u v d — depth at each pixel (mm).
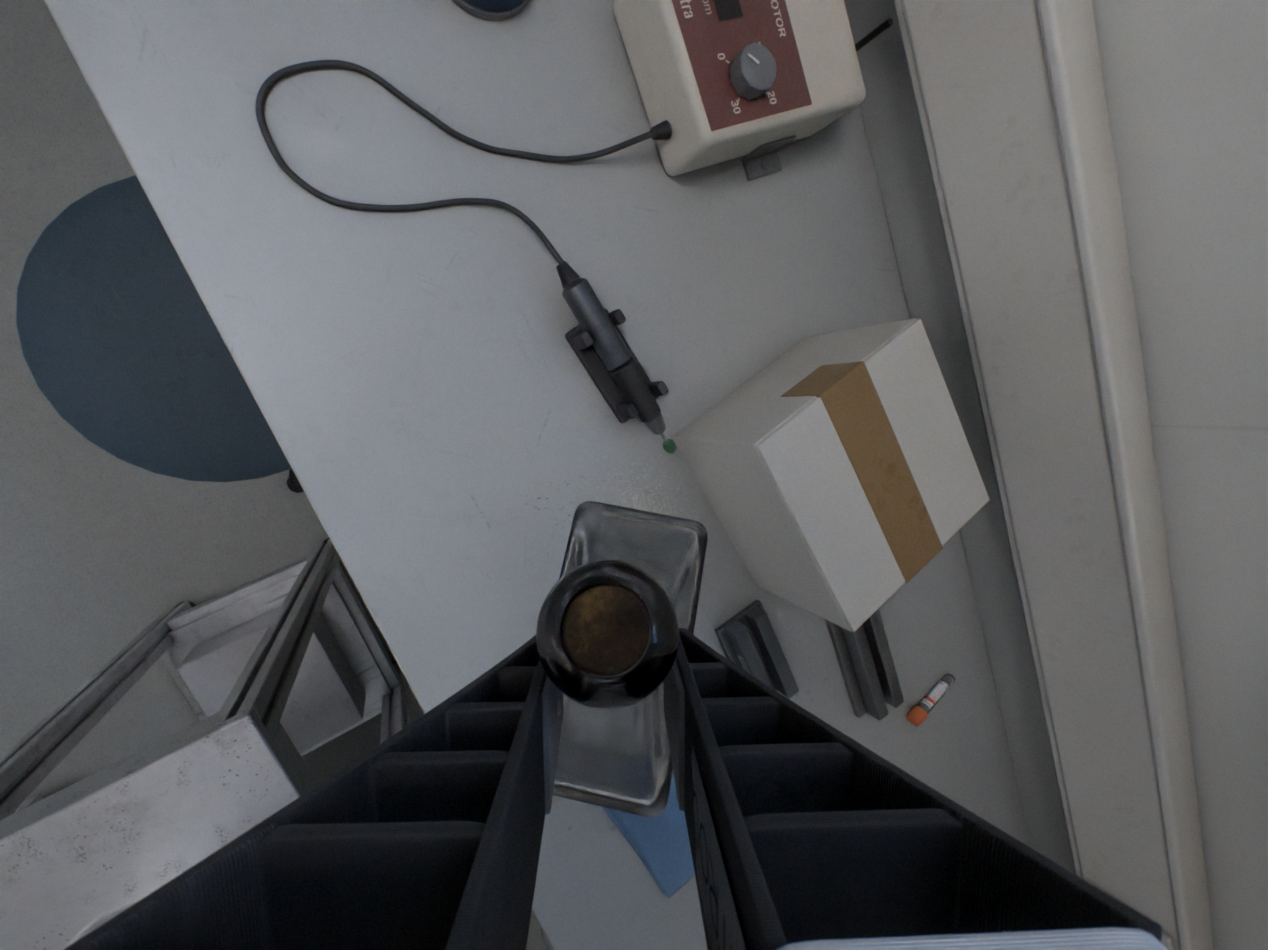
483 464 439
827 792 76
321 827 61
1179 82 358
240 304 368
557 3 427
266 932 61
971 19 403
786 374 478
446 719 89
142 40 336
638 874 530
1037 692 655
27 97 961
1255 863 524
